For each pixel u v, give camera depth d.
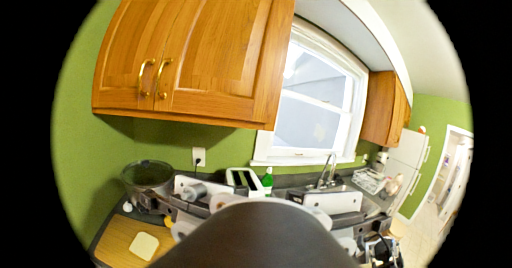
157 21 0.171
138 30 0.151
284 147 0.873
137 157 0.504
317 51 0.684
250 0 0.229
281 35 0.290
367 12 0.359
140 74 0.174
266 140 0.712
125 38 0.138
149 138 0.514
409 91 0.928
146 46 0.187
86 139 0.131
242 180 0.529
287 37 0.315
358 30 0.444
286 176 0.826
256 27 0.268
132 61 0.179
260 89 0.319
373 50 0.546
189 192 0.051
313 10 0.441
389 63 0.560
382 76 0.736
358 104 0.955
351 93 1.006
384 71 0.703
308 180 0.912
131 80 0.198
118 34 0.117
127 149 0.413
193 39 0.232
